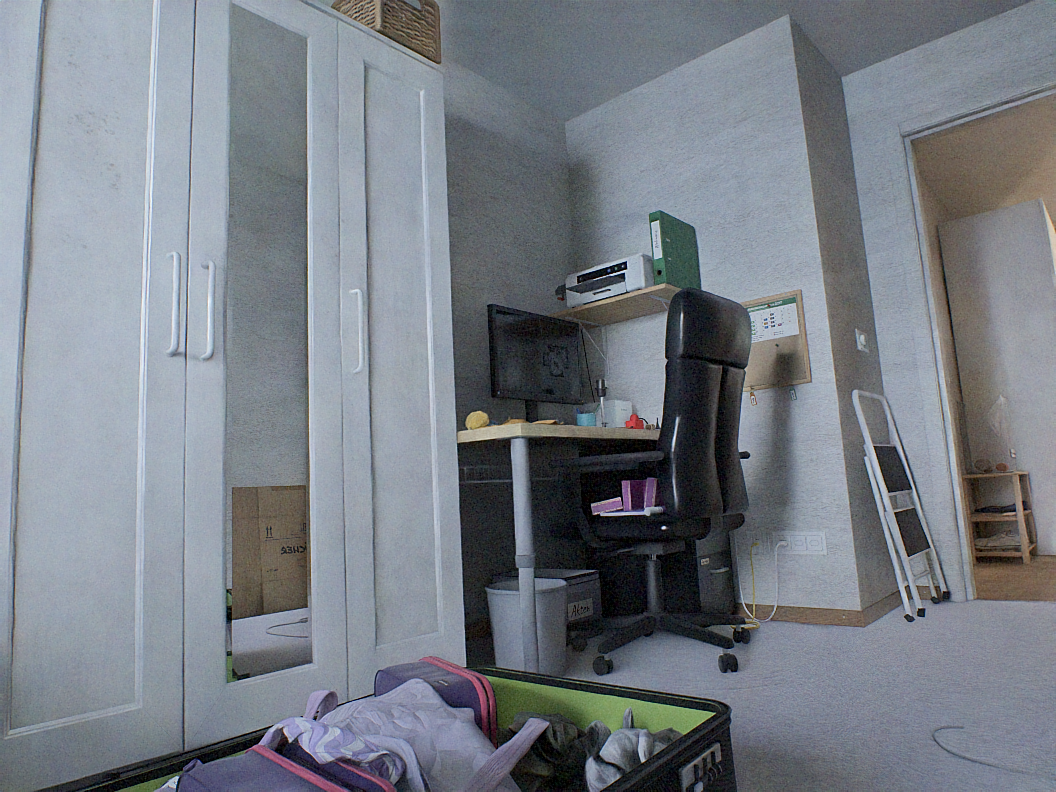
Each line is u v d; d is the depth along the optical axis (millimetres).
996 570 3590
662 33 2919
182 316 1496
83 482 1319
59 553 1274
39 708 1216
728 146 2973
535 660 1887
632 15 2796
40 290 1307
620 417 3057
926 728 1470
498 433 1960
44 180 1335
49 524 1268
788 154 2791
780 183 2806
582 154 3515
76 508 1305
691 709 933
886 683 1806
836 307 2741
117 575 1341
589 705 1035
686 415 2076
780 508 2718
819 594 2594
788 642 2330
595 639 2556
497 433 1962
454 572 1967
